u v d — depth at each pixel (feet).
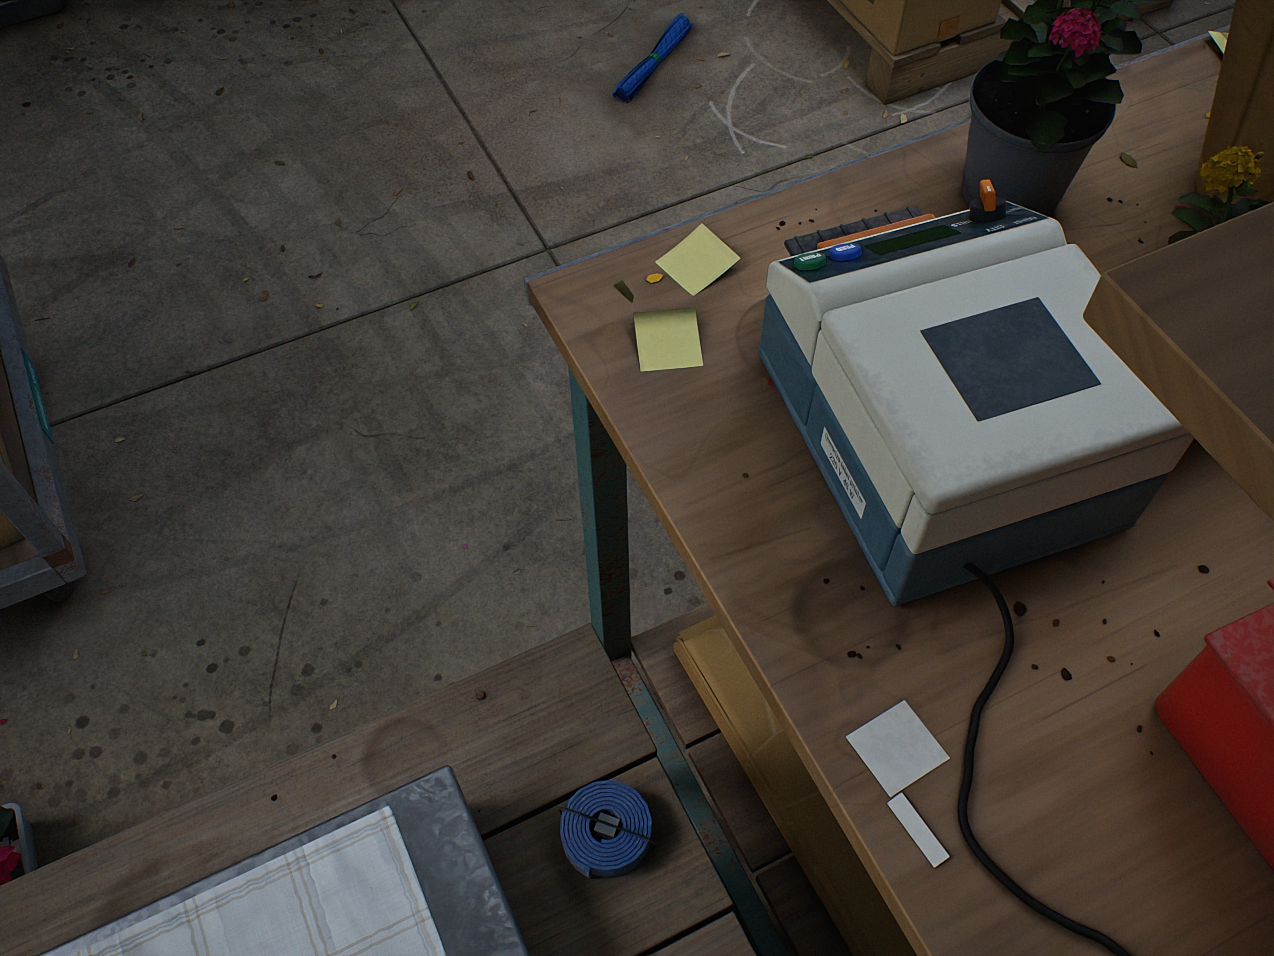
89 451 6.539
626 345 3.138
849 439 2.622
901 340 2.515
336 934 2.908
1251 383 0.986
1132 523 2.766
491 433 6.605
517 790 3.387
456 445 6.558
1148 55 3.844
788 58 8.486
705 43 8.585
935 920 2.307
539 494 6.374
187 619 5.952
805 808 4.458
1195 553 2.774
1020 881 2.349
